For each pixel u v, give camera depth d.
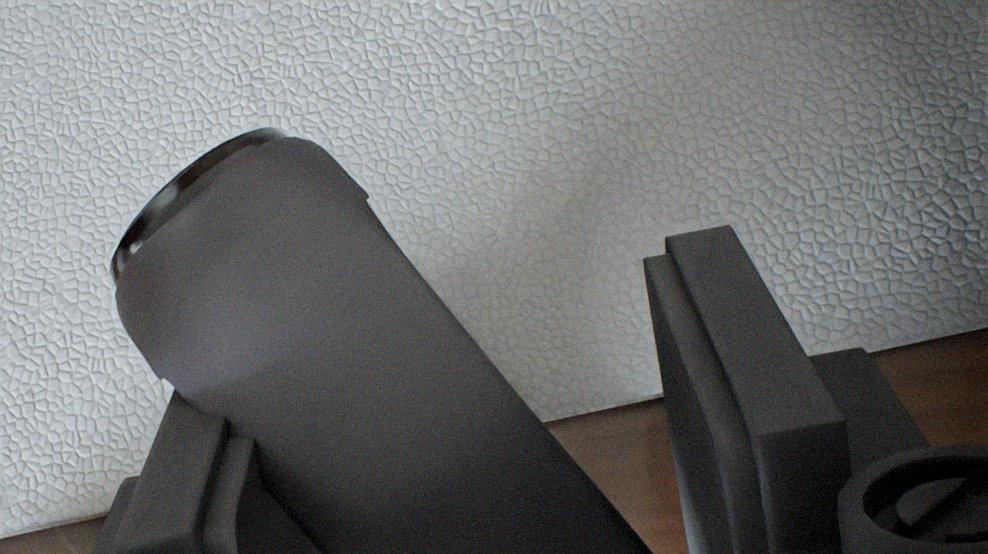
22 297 0.181
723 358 0.098
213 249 0.113
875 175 0.162
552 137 0.171
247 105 0.180
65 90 0.185
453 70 0.175
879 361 0.162
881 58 0.165
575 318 0.166
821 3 0.167
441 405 0.103
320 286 0.108
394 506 0.102
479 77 0.174
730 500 0.090
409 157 0.174
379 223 0.111
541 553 0.103
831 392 0.108
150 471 0.102
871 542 0.079
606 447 0.166
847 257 0.161
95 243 0.180
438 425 0.103
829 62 0.166
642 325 0.164
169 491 0.099
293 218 0.112
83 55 0.186
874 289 0.160
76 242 0.181
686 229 0.165
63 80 0.185
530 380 0.166
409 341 0.105
